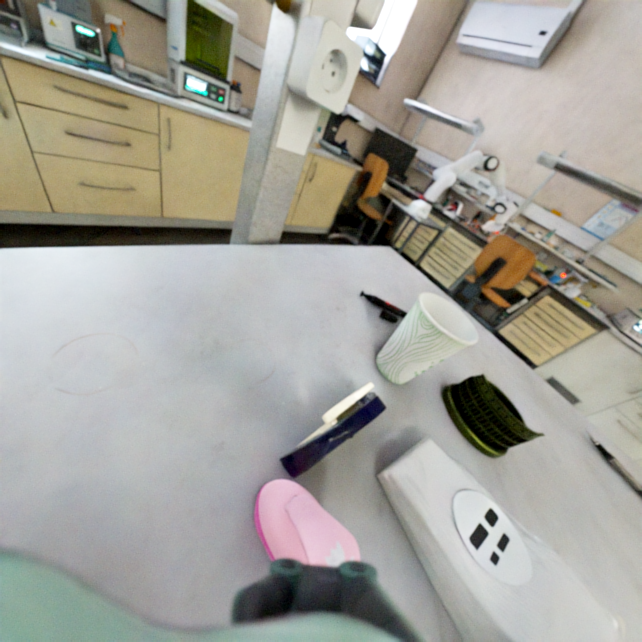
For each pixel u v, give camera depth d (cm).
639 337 141.5
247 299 30.7
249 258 37.6
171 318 24.1
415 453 21.4
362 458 21.3
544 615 12.7
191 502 14.7
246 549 14.0
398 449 23.4
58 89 86.6
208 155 136.8
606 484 31.6
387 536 17.4
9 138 88.0
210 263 33.0
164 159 125.6
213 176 147.5
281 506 13.5
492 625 12.6
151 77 128.8
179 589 11.8
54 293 20.8
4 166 92.5
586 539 23.6
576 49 163.5
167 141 120.4
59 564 10.8
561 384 175.9
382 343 35.1
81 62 91.8
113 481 13.9
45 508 11.9
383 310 39.5
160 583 11.7
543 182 186.9
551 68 175.8
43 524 11.5
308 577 6.8
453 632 14.5
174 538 13.2
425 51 220.9
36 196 105.4
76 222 122.9
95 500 12.9
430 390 31.7
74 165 105.8
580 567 21.0
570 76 169.3
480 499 18.7
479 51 201.8
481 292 182.8
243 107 176.6
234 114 154.9
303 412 22.5
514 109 199.1
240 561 13.5
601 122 163.1
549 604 13.1
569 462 32.0
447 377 35.3
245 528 14.8
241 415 20.0
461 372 37.8
